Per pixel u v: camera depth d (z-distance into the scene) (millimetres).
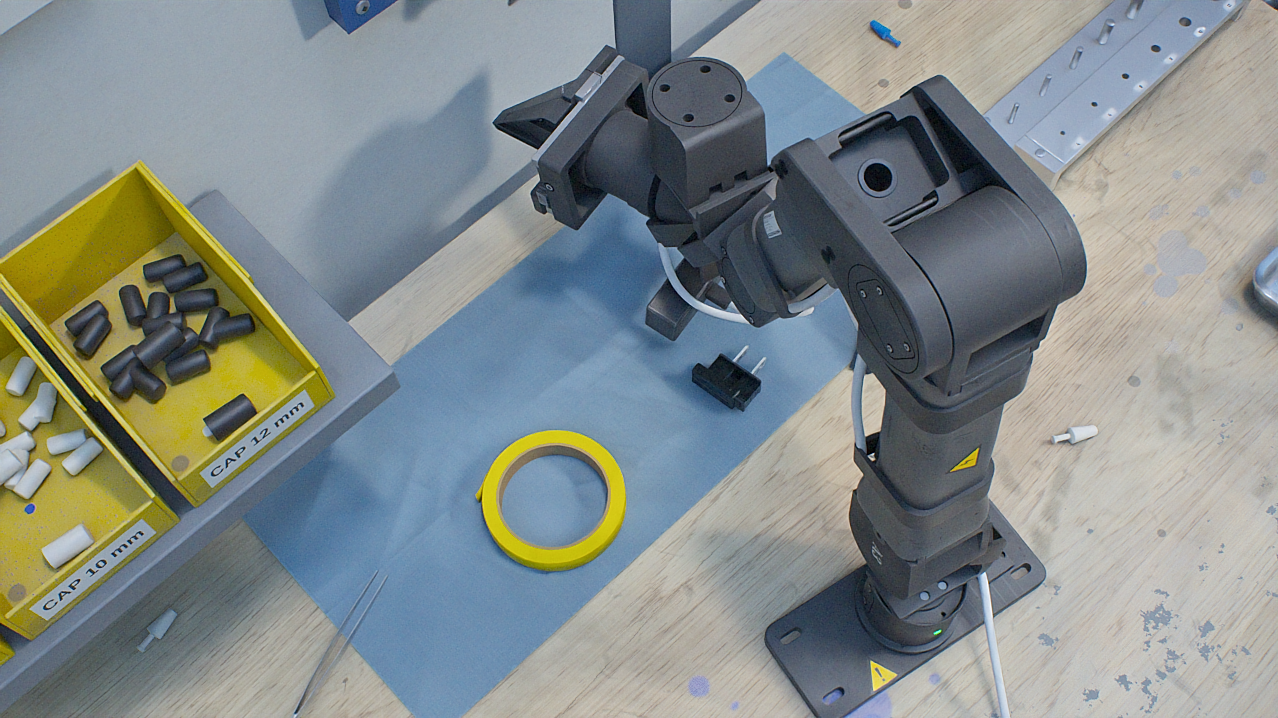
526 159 1104
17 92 685
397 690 894
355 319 1023
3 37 656
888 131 634
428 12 884
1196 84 1100
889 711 880
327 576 931
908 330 568
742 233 769
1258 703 874
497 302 1025
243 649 910
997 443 963
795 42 1130
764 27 1139
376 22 853
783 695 887
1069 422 968
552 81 1051
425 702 890
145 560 731
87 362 783
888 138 634
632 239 1046
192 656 909
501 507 946
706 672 895
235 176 855
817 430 971
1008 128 1078
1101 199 1052
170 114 776
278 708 892
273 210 908
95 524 737
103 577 721
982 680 887
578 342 1007
